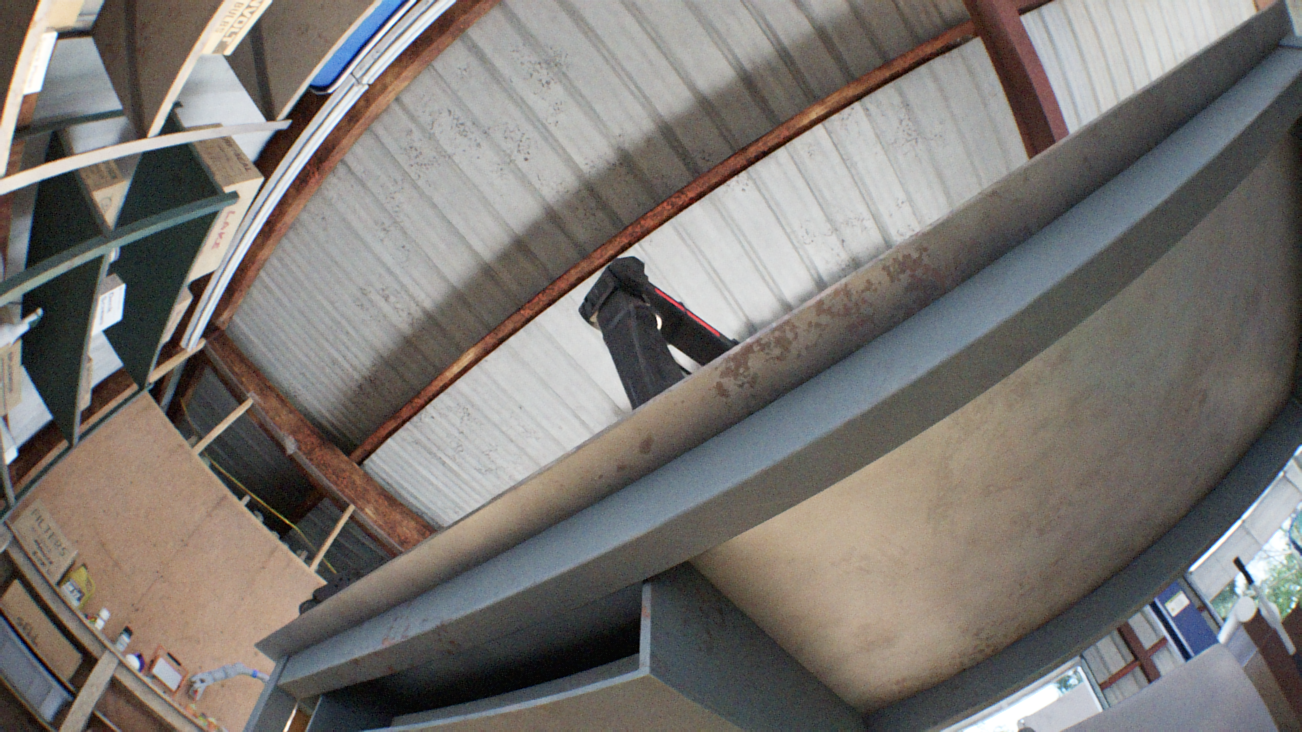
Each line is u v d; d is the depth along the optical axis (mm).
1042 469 367
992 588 443
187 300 1453
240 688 1892
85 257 601
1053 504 388
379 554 4848
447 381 3738
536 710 297
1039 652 472
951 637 484
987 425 344
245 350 3469
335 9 875
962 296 280
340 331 3465
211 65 1149
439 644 382
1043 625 497
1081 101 2647
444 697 549
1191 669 460
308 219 2973
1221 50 170
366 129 2731
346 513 3454
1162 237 208
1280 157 197
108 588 1422
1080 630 449
